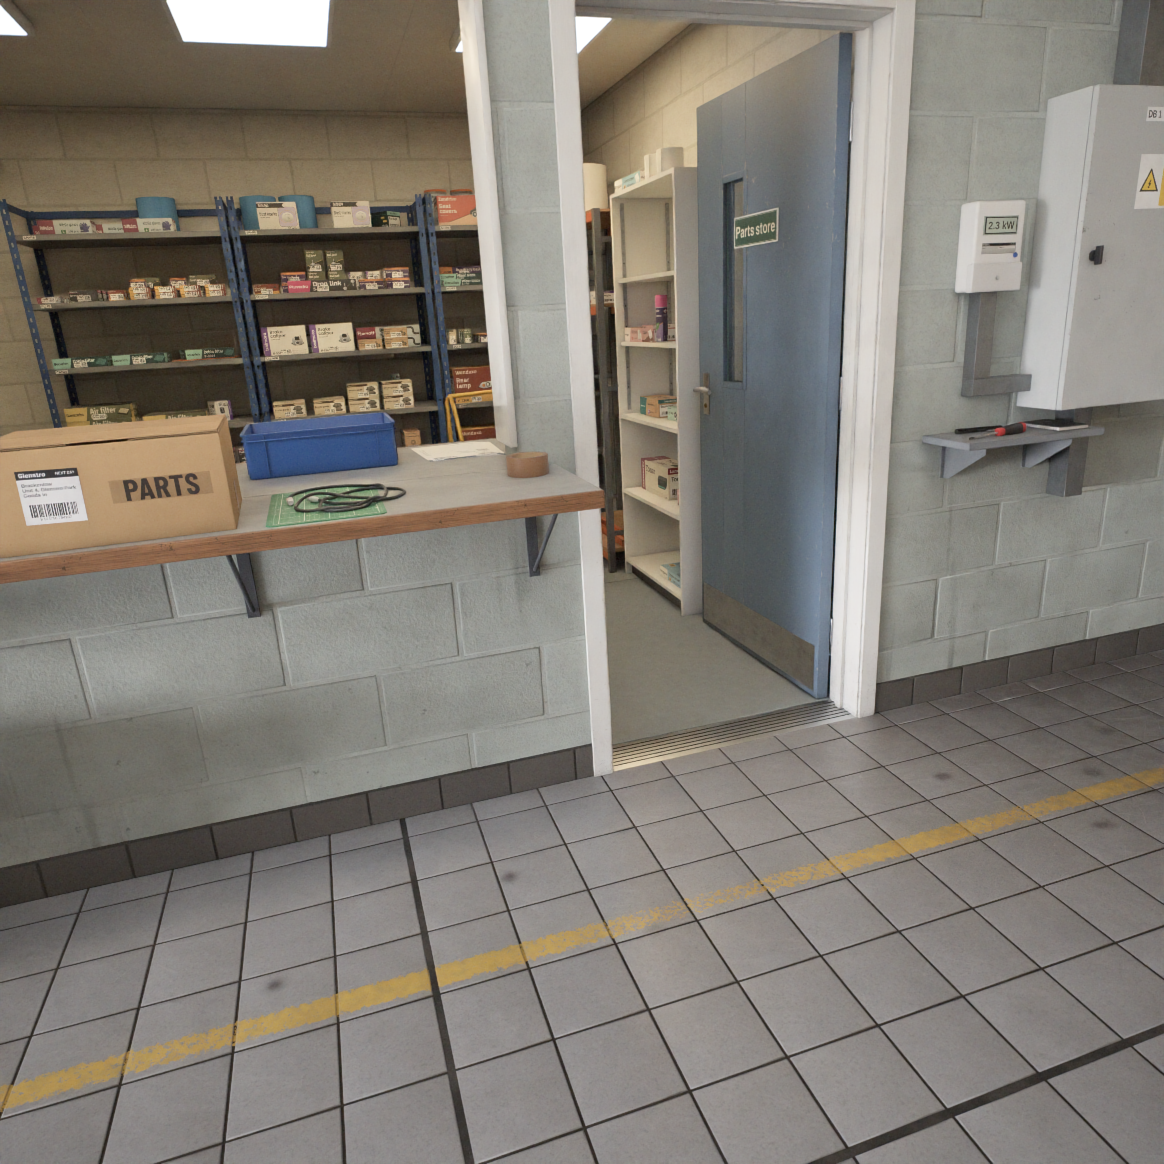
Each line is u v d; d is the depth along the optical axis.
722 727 2.748
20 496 1.514
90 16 3.141
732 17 2.094
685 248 3.295
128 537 1.595
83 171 4.415
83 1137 1.454
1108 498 2.853
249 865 2.171
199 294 4.356
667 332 3.659
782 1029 1.593
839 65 2.296
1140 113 2.267
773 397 2.852
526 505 1.786
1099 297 2.395
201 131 4.530
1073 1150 1.340
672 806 2.326
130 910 2.025
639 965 1.768
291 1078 1.546
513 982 1.741
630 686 3.084
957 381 2.524
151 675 2.024
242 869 2.157
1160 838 2.080
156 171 4.516
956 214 2.367
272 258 4.805
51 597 1.907
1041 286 2.465
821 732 2.680
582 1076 1.518
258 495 1.990
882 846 2.108
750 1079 1.494
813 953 1.774
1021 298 2.515
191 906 2.027
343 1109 1.481
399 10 3.252
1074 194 2.318
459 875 2.087
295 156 4.701
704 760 2.553
